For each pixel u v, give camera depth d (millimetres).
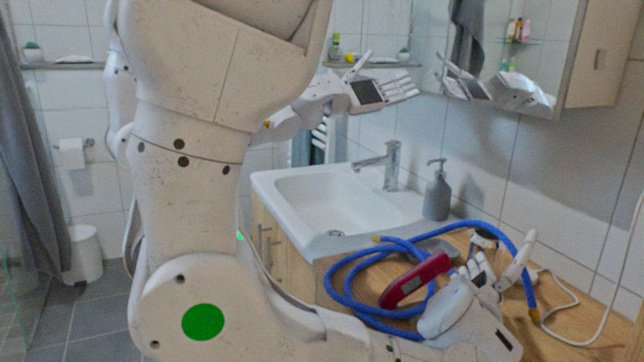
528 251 618
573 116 826
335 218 1428
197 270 288
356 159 1708
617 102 747
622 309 779
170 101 276
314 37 306
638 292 749
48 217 1794
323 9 309
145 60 263
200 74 274
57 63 2114
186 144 287
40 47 2175
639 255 741
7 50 1600
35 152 1744
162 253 300
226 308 297
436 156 1232
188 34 264
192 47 267
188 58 268
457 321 469
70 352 1778
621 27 690
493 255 786
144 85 282
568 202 856
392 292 746
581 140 816
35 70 2033
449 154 1178
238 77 286
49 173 1809
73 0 2164
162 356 293
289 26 326
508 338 474
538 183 918
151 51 258
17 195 1744
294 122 867
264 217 1344
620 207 762
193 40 266
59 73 2076
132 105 682
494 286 585
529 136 926
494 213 1046
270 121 837
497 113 1002
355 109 925
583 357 671
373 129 1554
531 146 924
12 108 1613
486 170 1055
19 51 2146
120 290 2198
